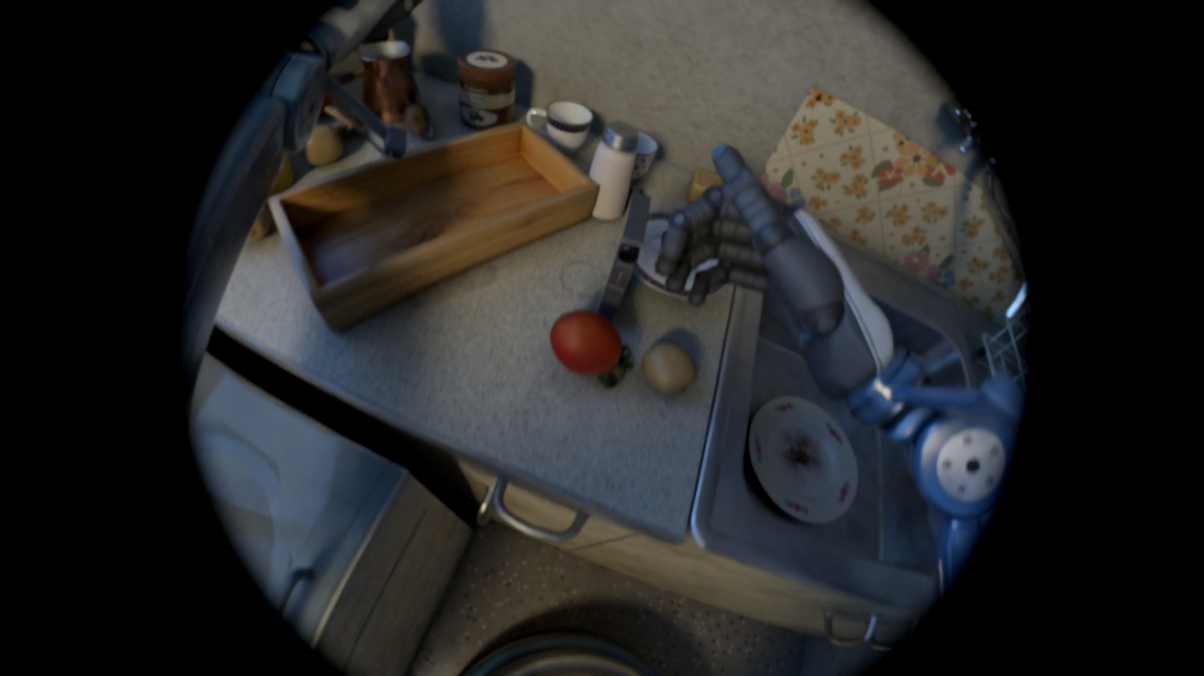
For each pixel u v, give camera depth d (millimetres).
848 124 446
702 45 440
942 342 524
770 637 978
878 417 246
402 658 621
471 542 969
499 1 466
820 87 429
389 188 395
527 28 487
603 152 403
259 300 313
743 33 414
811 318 259
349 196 368
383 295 322
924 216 493
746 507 314
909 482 501
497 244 379
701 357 387
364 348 314
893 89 394
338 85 291
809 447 551
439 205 408
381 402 294
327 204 357
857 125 442
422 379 312
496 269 391
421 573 538
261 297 315
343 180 351
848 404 268
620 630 927
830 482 524
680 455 325
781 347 653
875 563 307
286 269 336
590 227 457
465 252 356
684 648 929
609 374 353
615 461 310
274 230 357
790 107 461
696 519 299
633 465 312
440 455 549
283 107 210
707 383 371
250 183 196
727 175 283
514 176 462
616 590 980
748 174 269
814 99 440
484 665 730
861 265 553
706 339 401
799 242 256
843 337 251
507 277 388
